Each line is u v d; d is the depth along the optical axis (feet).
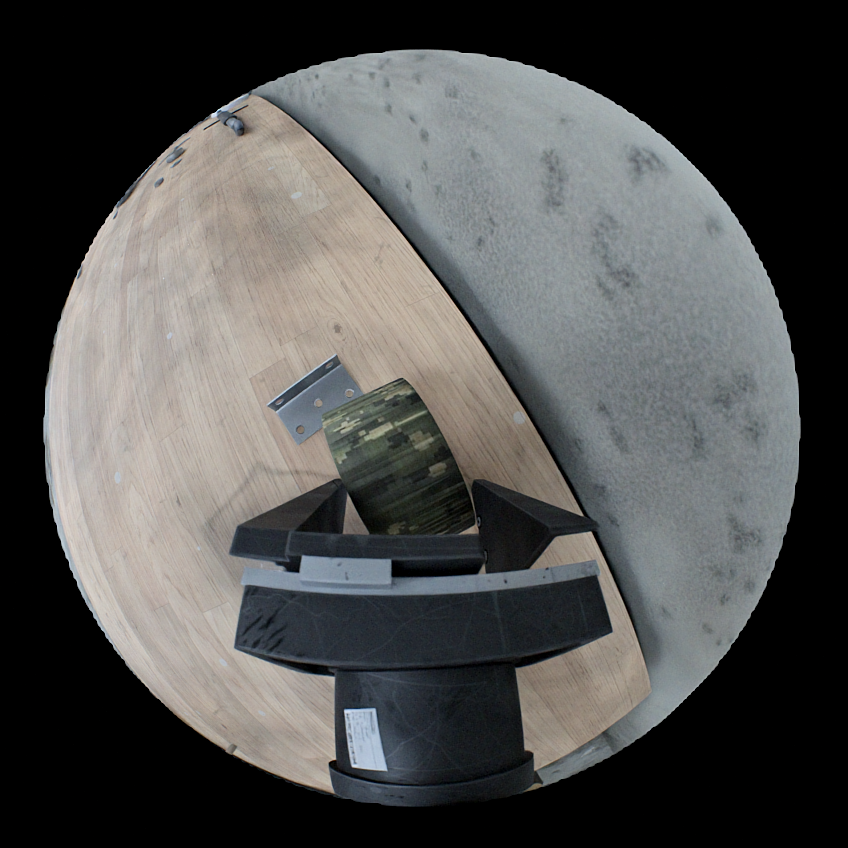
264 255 0.987
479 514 0.545
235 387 0.894
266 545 0.252
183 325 0.916
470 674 0.198
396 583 0.241
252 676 0.726
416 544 0.253
